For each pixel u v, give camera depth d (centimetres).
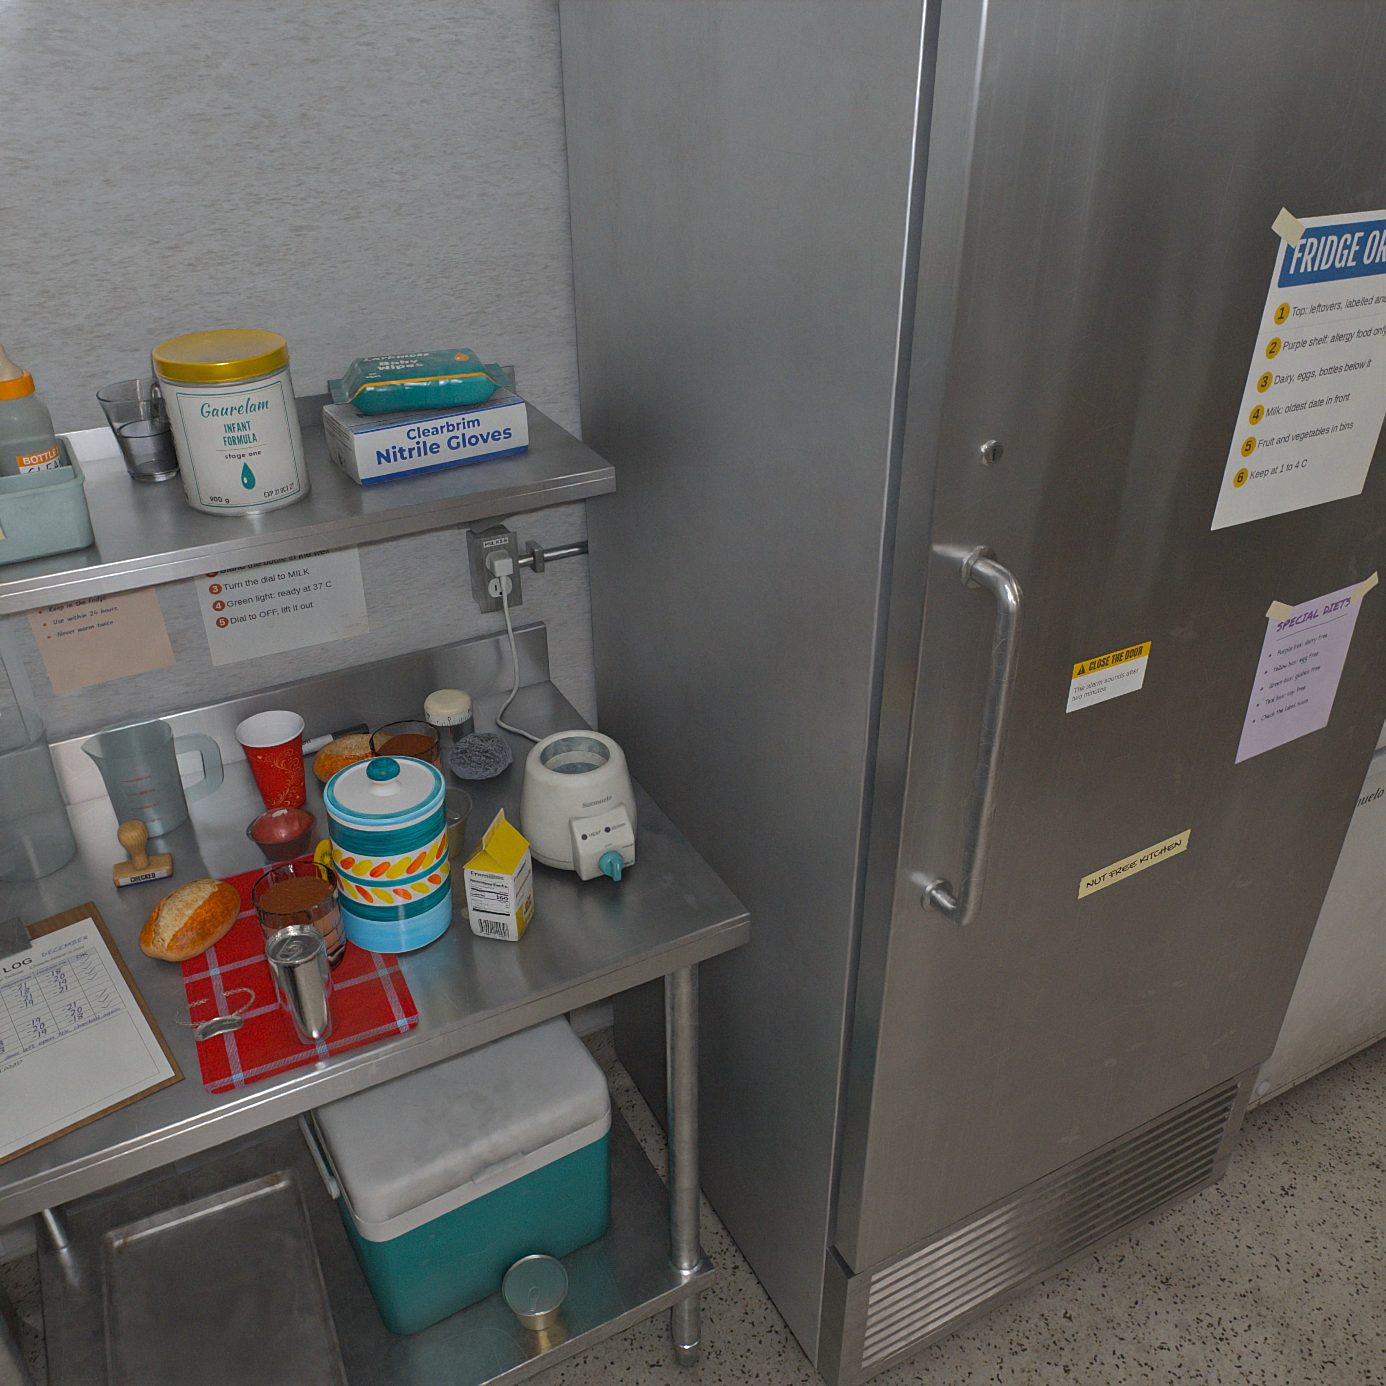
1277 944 165.0
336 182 138.1
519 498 132.7
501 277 151.8
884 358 99.9
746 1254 185.1
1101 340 99.8
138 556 116.8
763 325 115.0
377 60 134.4
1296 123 99.0
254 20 127.3
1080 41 85.9
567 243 153.7
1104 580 113.7
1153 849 139.1
